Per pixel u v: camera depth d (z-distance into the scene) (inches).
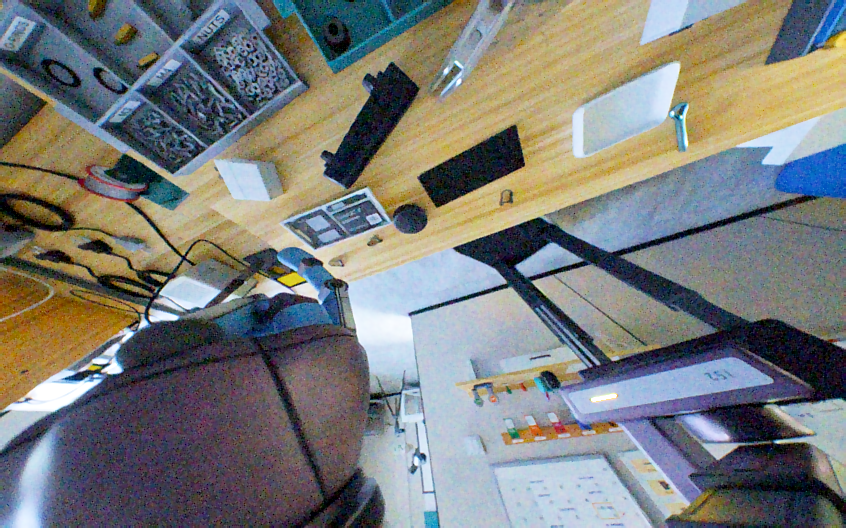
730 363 12.97
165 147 8.82
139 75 7.39
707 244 53.73
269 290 22.94
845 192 41.40
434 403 49.87
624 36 7.89
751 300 41.20
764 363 12.16
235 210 11.68
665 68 8.54
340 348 2.66
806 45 7.89
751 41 8.34
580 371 25.64
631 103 9.48
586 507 29.95
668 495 28.13
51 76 7.14
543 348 49.78
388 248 14.93
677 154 11.63
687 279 49.02
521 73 8.41
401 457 145.06
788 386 11.28
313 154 9.92
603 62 8.40
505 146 10.26
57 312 19.92
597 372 24.25
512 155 10.62
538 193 12.68
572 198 13.18
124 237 16.03
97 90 7.57
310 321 2.98
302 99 8.39
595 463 32.76
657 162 11.88
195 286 16.90
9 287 18.52
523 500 32.74
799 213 50.62
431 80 8.32
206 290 17.39
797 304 38.09
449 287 69.55
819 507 5.75
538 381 42.31
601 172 12.02
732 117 10.43
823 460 10.15
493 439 40.29
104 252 16.50
